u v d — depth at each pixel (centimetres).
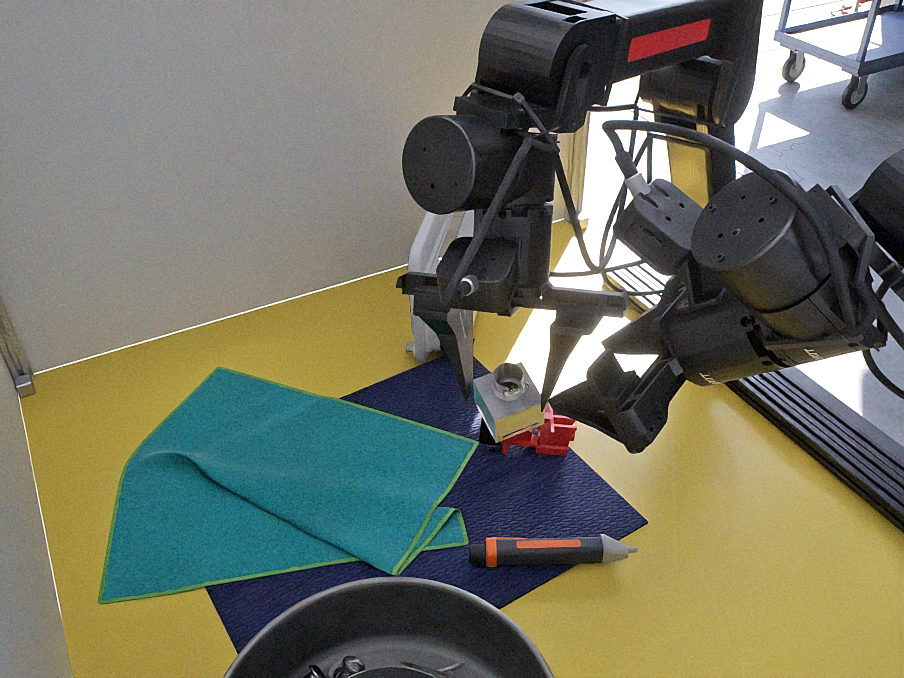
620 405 49.9
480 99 57.2
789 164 317.3
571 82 55.1
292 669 69.5
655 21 62.0
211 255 106.1
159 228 100.9
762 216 42.6
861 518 84.5
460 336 65.0
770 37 428.2
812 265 42.4
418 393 99.3
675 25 64.5
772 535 82.9
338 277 117.2
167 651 73.6
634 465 90.4
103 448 93.2
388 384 100.6
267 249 109.4
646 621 75.5
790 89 374.4
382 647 73.0
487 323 110.5
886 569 79.7
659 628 75.0
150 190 97.8
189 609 76.9
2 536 61.7
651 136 80.6
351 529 83.0
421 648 73.0
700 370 51.6
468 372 66.5
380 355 105.5
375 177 111.3
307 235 111.1
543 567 79.8
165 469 89.7
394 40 102.2
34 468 90.9
